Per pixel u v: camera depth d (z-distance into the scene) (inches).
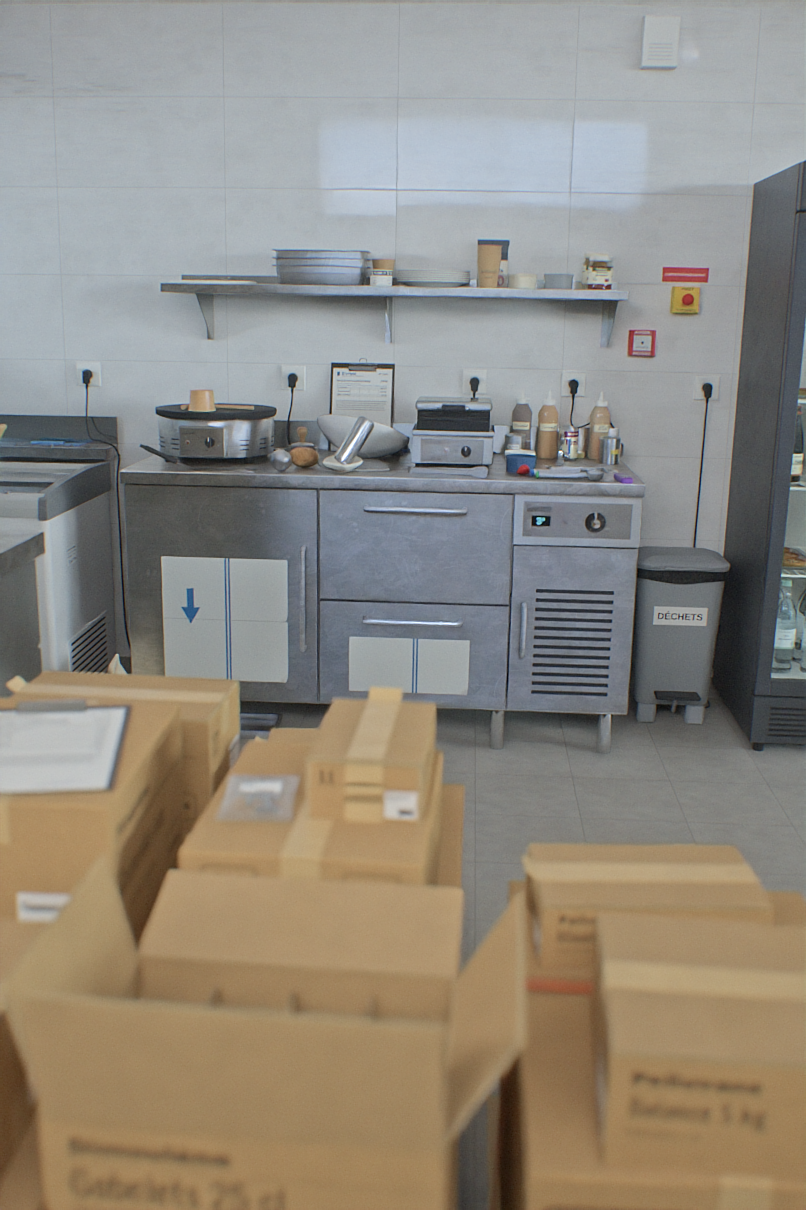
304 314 161.72
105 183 158.93
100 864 48.53
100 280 162.18
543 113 153.50
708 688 158.69
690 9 149.33
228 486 140.80
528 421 158.69
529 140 154.43
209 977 50.30
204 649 145.47
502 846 122.27
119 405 166.32
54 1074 39.09
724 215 155.29
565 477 138.74
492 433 145.89
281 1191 39.88
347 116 155.02
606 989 46.50
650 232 156.39
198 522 141.58
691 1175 43.23
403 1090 37.87
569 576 140.69
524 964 57.41
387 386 162.42
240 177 157.73
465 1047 42.71
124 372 165.13
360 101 154.46
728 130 152.65
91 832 55.04
